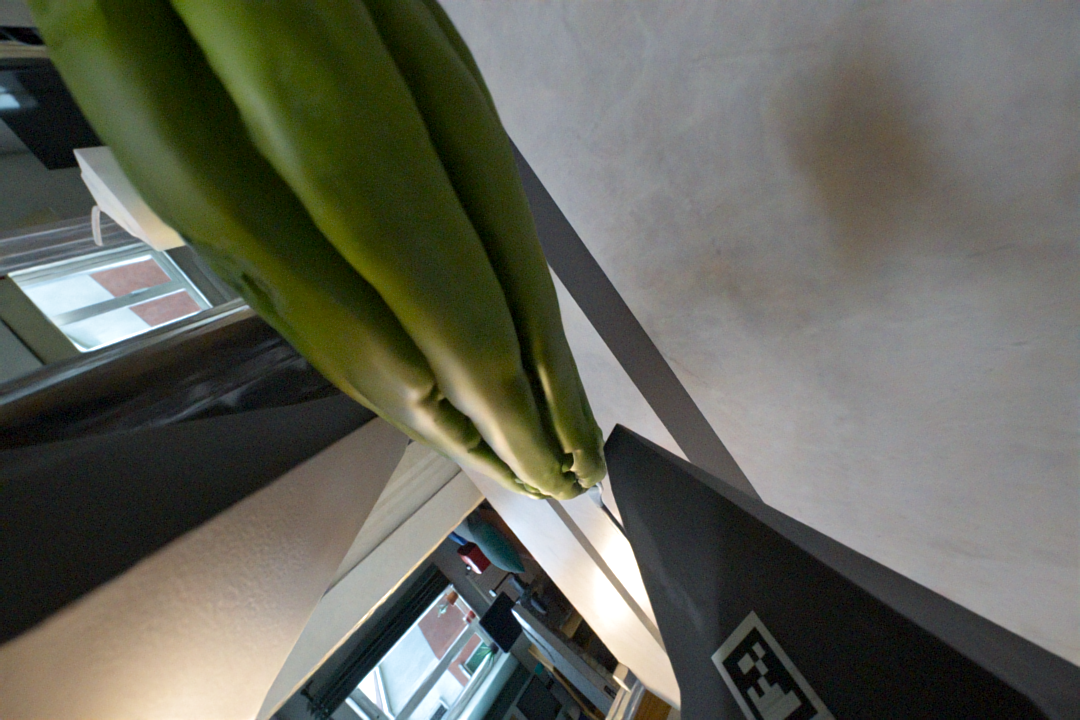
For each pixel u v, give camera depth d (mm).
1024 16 75
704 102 117
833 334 131
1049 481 115
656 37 115
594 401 250
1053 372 101
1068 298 92
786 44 98
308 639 481
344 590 516
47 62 2848
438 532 606
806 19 94
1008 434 115
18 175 3165
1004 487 124
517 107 161
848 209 109
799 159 110
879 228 107
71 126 3058
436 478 642
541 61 143
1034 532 126
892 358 124
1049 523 122
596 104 139
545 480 75
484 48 155
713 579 61
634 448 87
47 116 2911
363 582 531
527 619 2168
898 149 96
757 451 184
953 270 102
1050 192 85
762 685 50
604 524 358
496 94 164
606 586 466
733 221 131
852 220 110
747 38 102
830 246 117
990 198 91
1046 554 127
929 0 81
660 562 72
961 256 100
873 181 102
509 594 3993
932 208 98
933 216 99
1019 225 90
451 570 3781
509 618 3599
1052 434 108
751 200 124
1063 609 134
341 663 3055
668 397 202
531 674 3940
